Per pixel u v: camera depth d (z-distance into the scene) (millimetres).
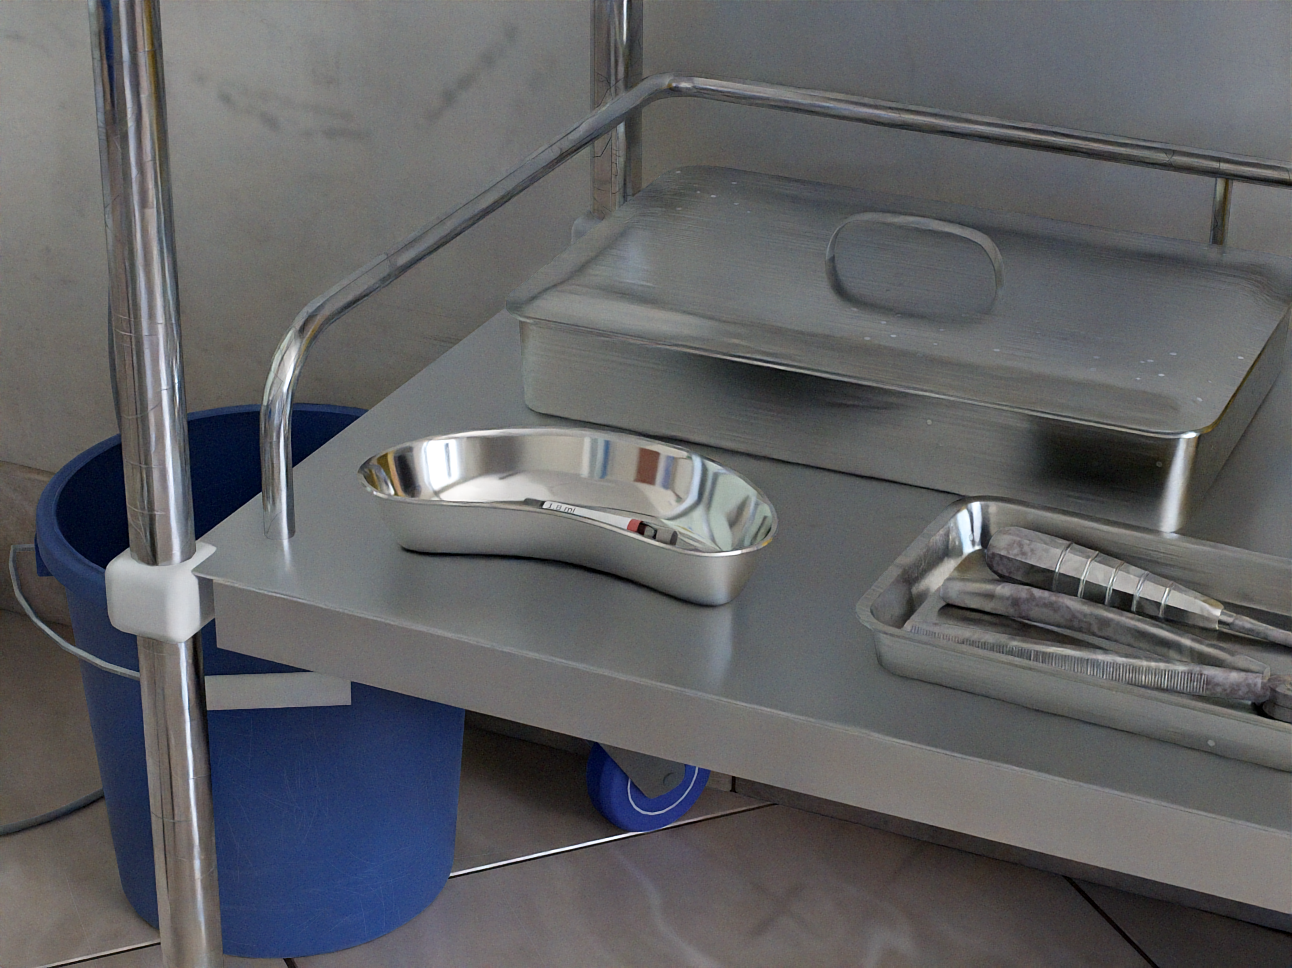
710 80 1364
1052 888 1553
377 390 1640
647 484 1134
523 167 1253
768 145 1474
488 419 1221
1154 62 1370
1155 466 1116
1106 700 991
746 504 1098
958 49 1409
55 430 1755
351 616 1071
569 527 1083
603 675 1033
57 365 1733
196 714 1130
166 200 1039
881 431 1159
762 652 1045
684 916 1527
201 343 1680
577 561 1098
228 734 1414
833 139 1457
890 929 1517
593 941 1506
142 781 1453
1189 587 1079
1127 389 1124
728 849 1584
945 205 1303
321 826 1448
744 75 1464
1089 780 969
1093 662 1009
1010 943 1507
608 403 1207
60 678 1744
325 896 1471
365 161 1582
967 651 1002
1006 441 1138
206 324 1673
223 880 1462
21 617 1811
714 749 1025
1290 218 1372
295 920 1474
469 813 1614
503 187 1235
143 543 1093
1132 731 994
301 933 1479
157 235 1040
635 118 1404
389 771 1453
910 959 1494
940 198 1445
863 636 1056
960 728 999
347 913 1482
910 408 1149
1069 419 1116
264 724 1410
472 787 1638
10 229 1707
